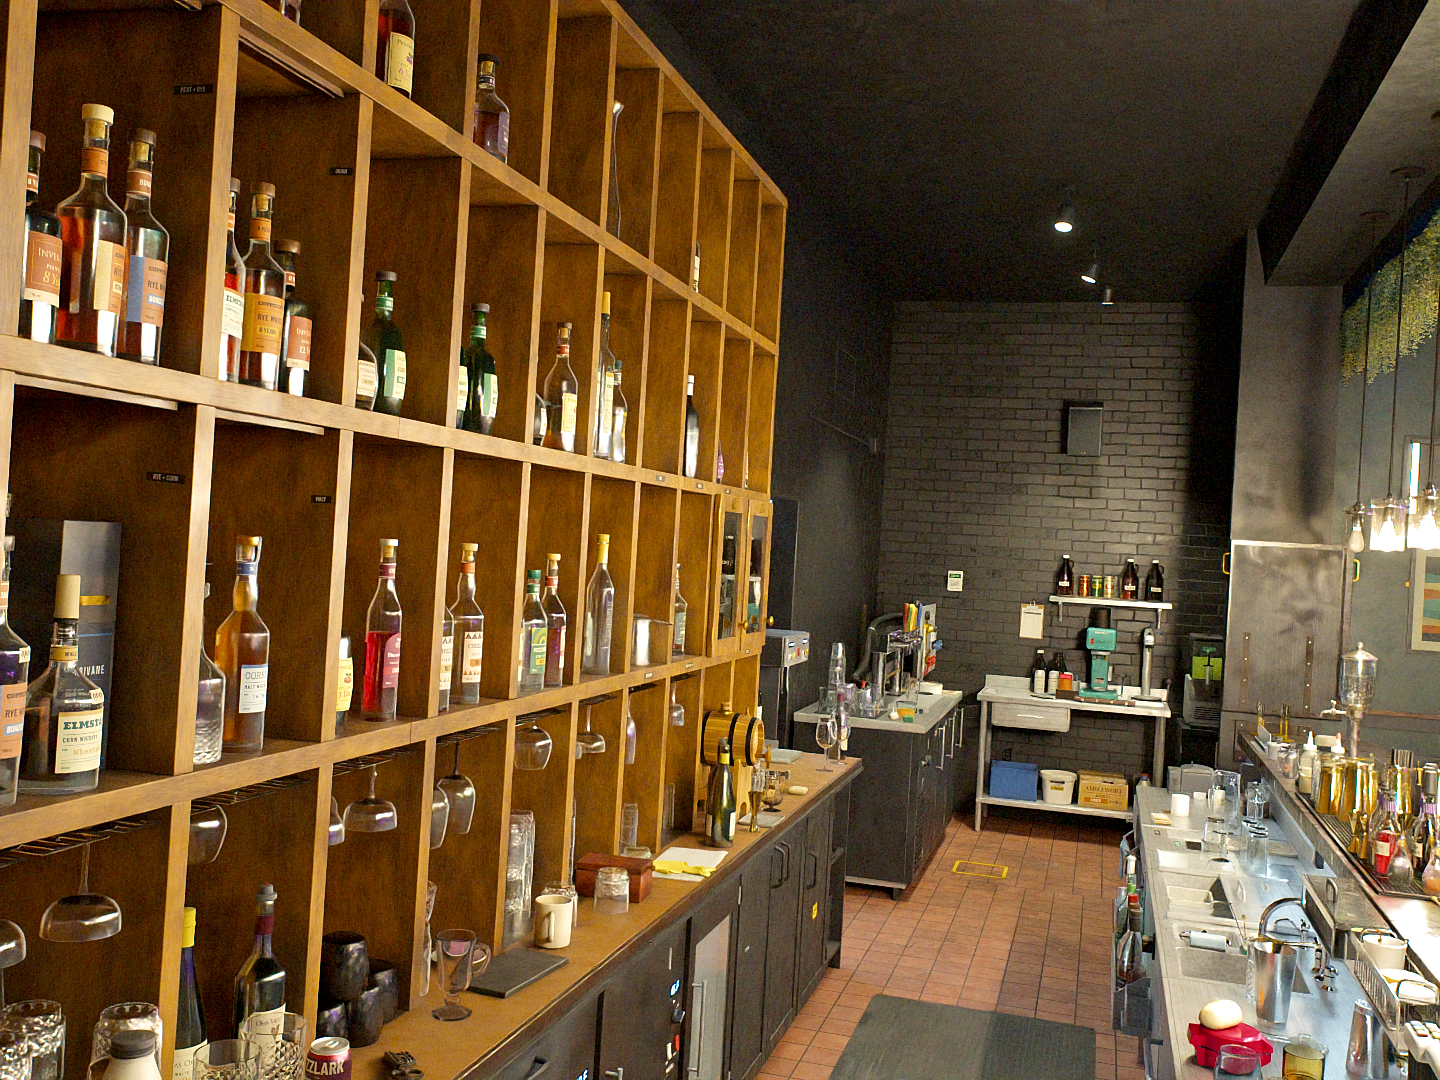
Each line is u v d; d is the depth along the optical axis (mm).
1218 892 4339
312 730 2096
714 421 4071
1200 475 8811
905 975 5580
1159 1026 3271
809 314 6880
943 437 9299
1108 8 4262
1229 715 6854
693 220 3748
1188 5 4206
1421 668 6609
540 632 2921
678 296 3695
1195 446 8825
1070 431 8756
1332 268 6388
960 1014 5133
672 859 3664
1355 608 6700
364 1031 2238
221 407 1812
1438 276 4852
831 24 4518
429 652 2421
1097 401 9010
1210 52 4576
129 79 1812
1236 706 6804
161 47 1799
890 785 6765
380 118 2229
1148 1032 3632
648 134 3424
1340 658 6605
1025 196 6511
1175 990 3170
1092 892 7178
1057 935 6313
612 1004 2867
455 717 2514
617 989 2892
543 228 2784
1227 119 5242
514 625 2754
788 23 4531
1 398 1458
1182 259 7648
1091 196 6445
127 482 1796
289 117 2138
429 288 2443
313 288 2117
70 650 1641
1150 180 6124
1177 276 8100
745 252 4413
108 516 1803
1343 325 6655
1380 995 2531
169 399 1729
